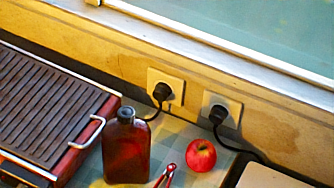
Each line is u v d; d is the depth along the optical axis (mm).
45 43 1632
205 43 1492
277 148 1518
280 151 1520
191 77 1484
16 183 1398
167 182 1472
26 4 1578
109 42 1526
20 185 1380
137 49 1513
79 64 1629
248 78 1438
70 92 1507
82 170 1481
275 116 1450
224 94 1474
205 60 1464
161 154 1516
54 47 1627
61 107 1477
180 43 1492
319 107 1388
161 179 1454
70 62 1640
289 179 1501
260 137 1518
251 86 1433
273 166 1567
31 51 1679
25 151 1406
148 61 1511
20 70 1540
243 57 1469
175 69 1489
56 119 1460
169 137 1546
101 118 1456
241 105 1463
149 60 1507
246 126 1514
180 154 1519
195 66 1467
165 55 1486
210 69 1453
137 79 1571
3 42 1594
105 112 1488
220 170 1497
